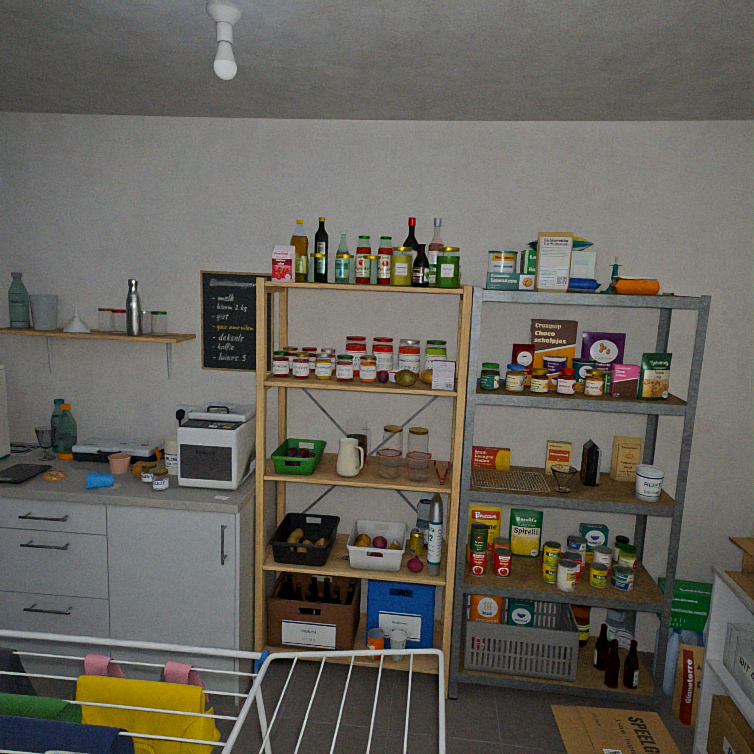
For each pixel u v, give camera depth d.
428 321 2.740
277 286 2.599
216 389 2.909
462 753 2.318
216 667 2.497
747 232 2.533
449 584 2.513
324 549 2.578
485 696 2.629
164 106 2.555
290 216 2.731
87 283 2.892
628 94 2.164
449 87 2.140
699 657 2.506
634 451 2.617
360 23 1.629
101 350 2.941
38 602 2.538
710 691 2.300
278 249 2.439
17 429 3.061
